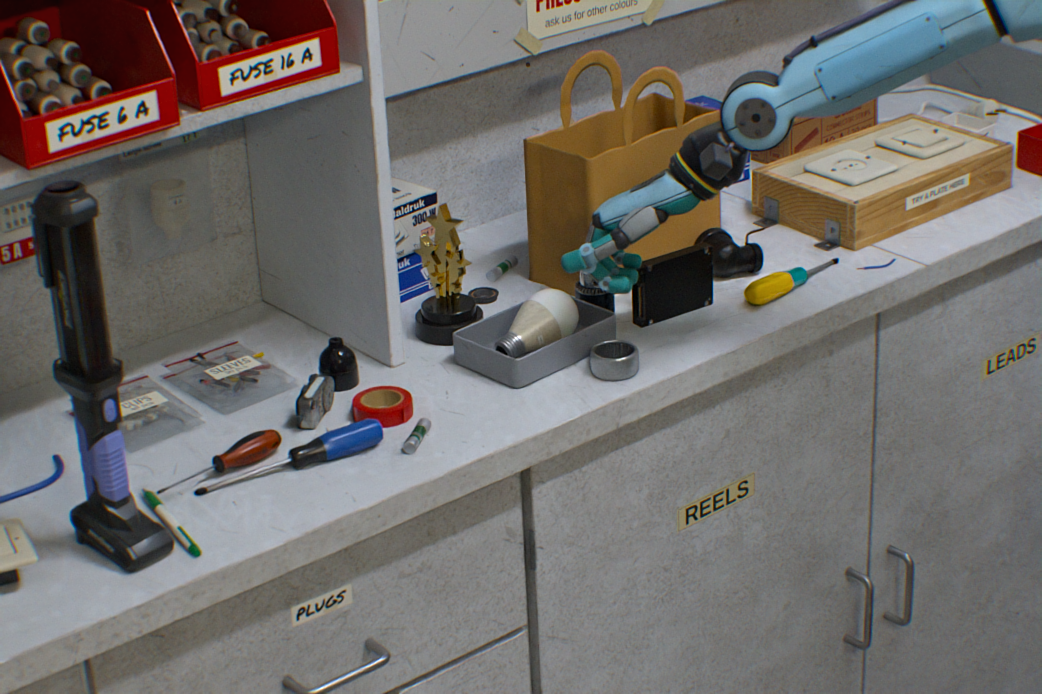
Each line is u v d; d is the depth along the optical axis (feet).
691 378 7.054
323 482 6.431
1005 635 9.052
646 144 7.510
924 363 7.984
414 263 7.624
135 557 5.954
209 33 6.677
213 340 7.418
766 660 7.923
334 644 6.454
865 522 8.059
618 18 8.120
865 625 8.085
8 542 5.935
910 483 8.178
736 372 7.198
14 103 5.892
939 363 8.050
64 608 5.819
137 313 7.380
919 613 8.526
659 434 7.101
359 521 6.277
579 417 6.757
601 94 8.514
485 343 7.230
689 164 6.755
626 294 7.613
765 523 7.643
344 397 6.957
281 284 7.562
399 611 6.592
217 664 6.168
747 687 7.900
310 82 6.574
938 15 6.441
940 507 8.375
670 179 6.792
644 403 6.939
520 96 8.233
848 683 8.347
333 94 6.886
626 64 8.552
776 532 7.704
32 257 7.023
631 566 7.225
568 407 6.816
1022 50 9.174
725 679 7.791
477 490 6.648
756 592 7.742
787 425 7.544
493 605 6.864
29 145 5.931
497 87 8.141
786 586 7.853
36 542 6.164
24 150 5.935
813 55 6.591
